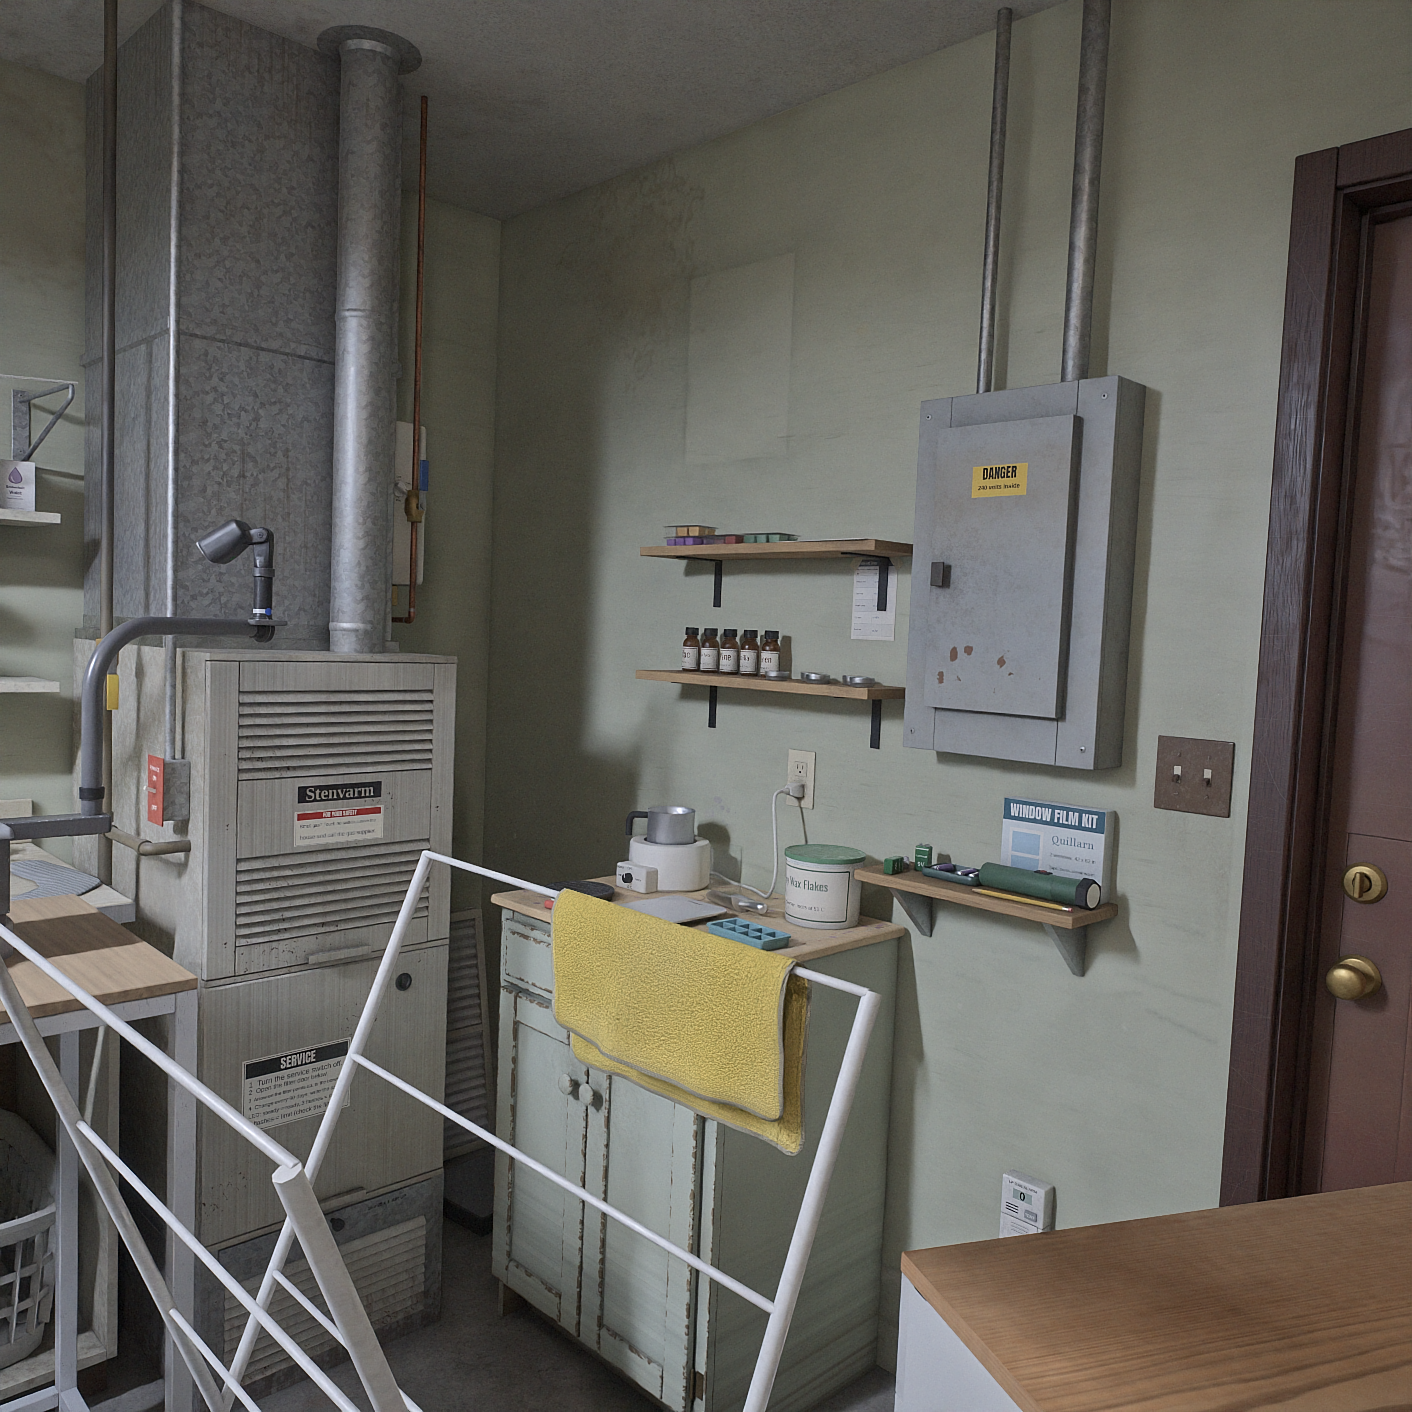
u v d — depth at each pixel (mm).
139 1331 2189
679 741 2596
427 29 2077
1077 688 1805
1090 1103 1903
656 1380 1936
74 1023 1358
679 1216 1888
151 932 2107
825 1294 2086
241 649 2133
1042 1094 1966
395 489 2432
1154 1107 1826
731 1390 1926
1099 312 1869
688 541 2403
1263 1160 1701
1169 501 1793
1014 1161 2006
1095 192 1817
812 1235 790
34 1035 993
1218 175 1731
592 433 2798
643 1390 2107
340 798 2076
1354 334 1675
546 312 2920
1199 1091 1775
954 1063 2091
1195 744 1765
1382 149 1561
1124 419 1772
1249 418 1705
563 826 2906
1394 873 1680
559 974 1065
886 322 2170
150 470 2112
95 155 2299
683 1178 1880
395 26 2071
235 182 2083
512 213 2996
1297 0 1648
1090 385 1781
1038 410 1845
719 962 918
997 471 1872
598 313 2774
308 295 2193
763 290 2391
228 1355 2009
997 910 1851
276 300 2152
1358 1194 1314
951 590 1938
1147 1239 1195
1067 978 1929
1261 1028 1693
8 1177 2250
